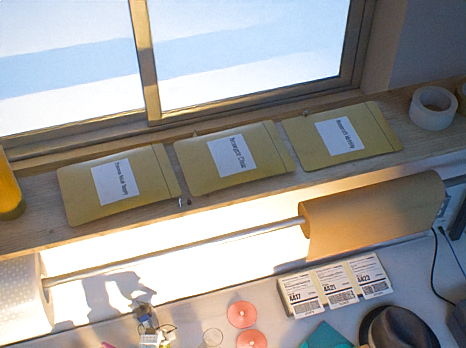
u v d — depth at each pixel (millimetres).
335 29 1599
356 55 1677
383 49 1578
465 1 1456
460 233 2204
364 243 1763
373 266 2095
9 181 1251
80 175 1369
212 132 1484
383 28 1553
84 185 1348
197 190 1349
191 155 1408
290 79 1685
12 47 1402
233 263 2025
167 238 1815
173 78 1564
